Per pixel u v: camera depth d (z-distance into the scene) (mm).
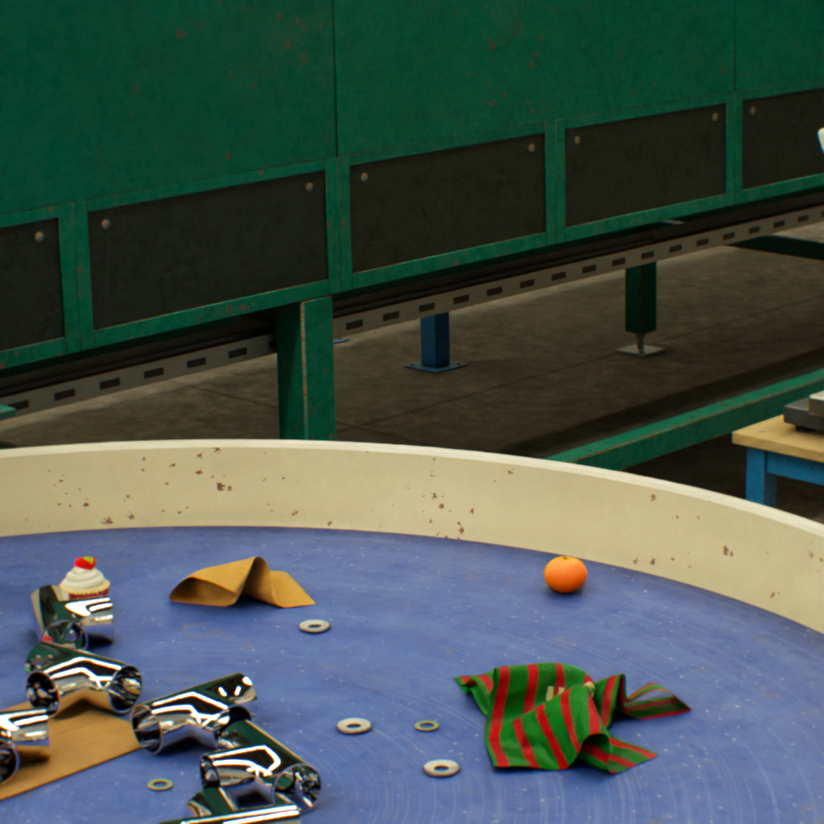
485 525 3312
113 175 3826
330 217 4206
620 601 3051
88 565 3031
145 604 3076
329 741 2612
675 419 5134
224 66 3959
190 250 3983
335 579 3163
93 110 3771
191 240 3981
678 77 4873
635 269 7662
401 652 2885
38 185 3717
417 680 2791
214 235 4017
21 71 3651
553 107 4598
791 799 2424
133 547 3316
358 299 4574
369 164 4260
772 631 2924
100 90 3774
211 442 3418
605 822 2384
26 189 3701
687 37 4873
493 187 4516
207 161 3970
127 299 3900
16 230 3706
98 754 2576
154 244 3922
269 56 4030
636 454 4990
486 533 3311
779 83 5143
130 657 2883
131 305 3909
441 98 4362
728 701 2700
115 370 4014
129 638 2950
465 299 4632
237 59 3978
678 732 2613
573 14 4594
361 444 3391
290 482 3402
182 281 3982
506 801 2442
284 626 2985
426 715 2682
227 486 3413
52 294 3783
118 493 3411
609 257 4940
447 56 4354
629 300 7708
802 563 2965
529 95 4540
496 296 4699
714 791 2451
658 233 5233
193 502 3415
